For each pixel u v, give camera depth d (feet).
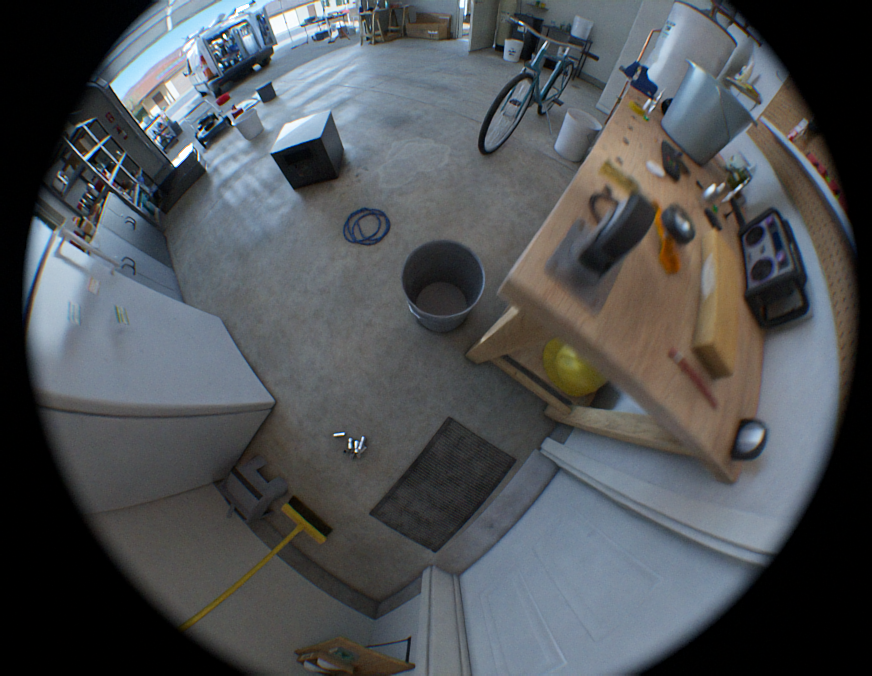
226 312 3.697
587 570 1.094
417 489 2.900
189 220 4.546
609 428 1.757
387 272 3.972
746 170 0.824
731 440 0.508
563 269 0.754
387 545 2.564
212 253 4.135
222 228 4.358
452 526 2.695
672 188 0.990
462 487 2.919
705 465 0.590
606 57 5.842
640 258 0.796
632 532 1.102
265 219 4.377
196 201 4.793
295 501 2.606
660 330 0.701
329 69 7.595
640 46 2.999
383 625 1.372
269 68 9.675
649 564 0.655
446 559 2.486
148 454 0.901
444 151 4.966
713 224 0.901
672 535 0.713
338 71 7.338
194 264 4.053
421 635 0.967
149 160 4.464
